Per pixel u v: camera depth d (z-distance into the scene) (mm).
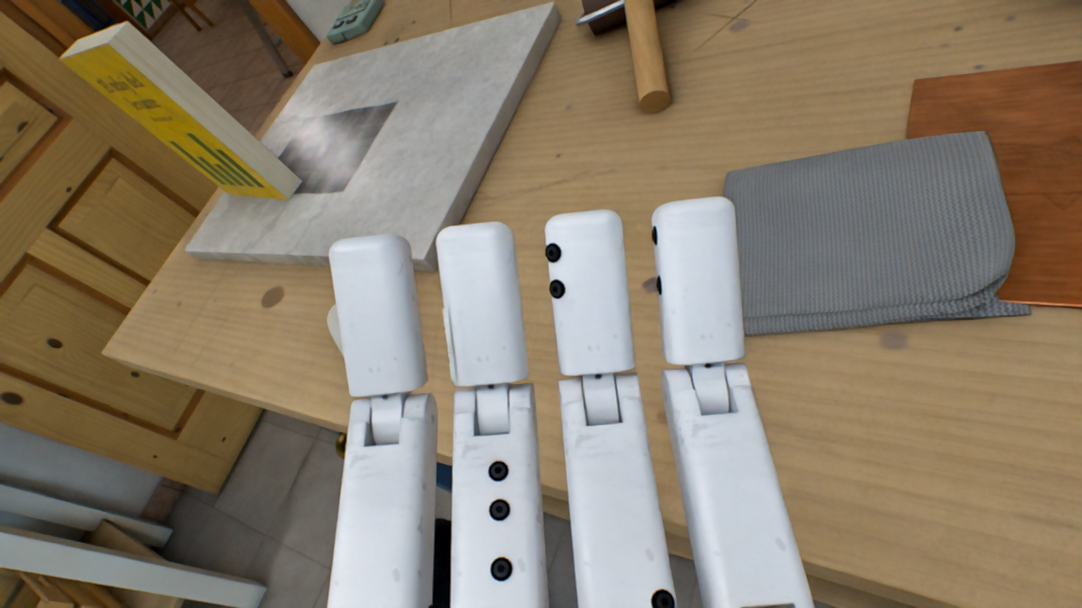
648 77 443
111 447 1591
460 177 501
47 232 1447
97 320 1549
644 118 461
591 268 102
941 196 297
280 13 1011
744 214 355
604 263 101
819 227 332
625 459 98
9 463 1575
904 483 255
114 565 1255
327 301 532
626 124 467
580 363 104
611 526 92
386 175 560
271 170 607
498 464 99
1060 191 286
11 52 1370
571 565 1222
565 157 481
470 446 102
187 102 534
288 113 760
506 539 93
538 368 381
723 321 102
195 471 1785
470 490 98
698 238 100
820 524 262
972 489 243
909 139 333
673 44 493
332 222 561
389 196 538
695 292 101
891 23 394
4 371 1394
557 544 1259
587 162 465
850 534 255
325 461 1714
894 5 401
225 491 1851
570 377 366
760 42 444
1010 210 292
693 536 96
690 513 97
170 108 545
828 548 256
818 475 273
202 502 1875
